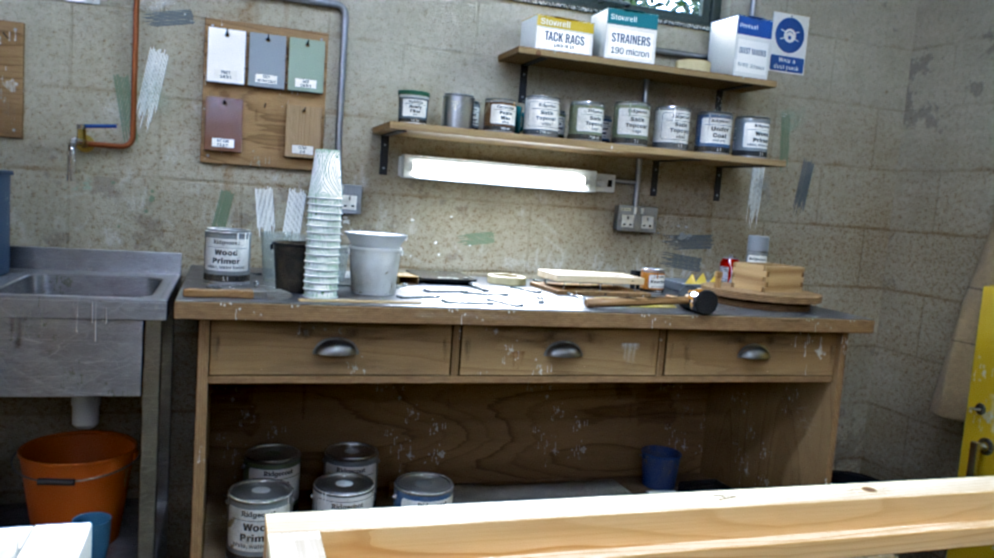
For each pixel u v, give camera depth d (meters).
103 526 1.859
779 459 2.443
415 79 2.428
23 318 1.717
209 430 2.255
